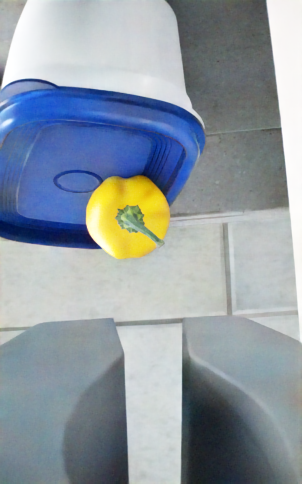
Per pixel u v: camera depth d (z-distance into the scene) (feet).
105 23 0.981
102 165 1.068
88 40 0.959
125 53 0.966
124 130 0.975
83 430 0.312
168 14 1.048
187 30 1.162
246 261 1.409
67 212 1.228
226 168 1.437
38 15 0.988
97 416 0.331
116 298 1.435
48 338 0.397
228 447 0.336
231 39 1.185
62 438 0.270
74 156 1.041
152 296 1.421
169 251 1.450
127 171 1.087
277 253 1.402
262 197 1.397
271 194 1.396
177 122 0.940
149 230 1.011
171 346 1.374
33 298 1.471
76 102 0.895
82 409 0.309
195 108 1.392
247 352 0.363
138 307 1.418
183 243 1.451
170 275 1.430
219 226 1.449
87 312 1.435
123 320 1.414
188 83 1.310
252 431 0.308
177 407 1.326
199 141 1.004
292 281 1.374
